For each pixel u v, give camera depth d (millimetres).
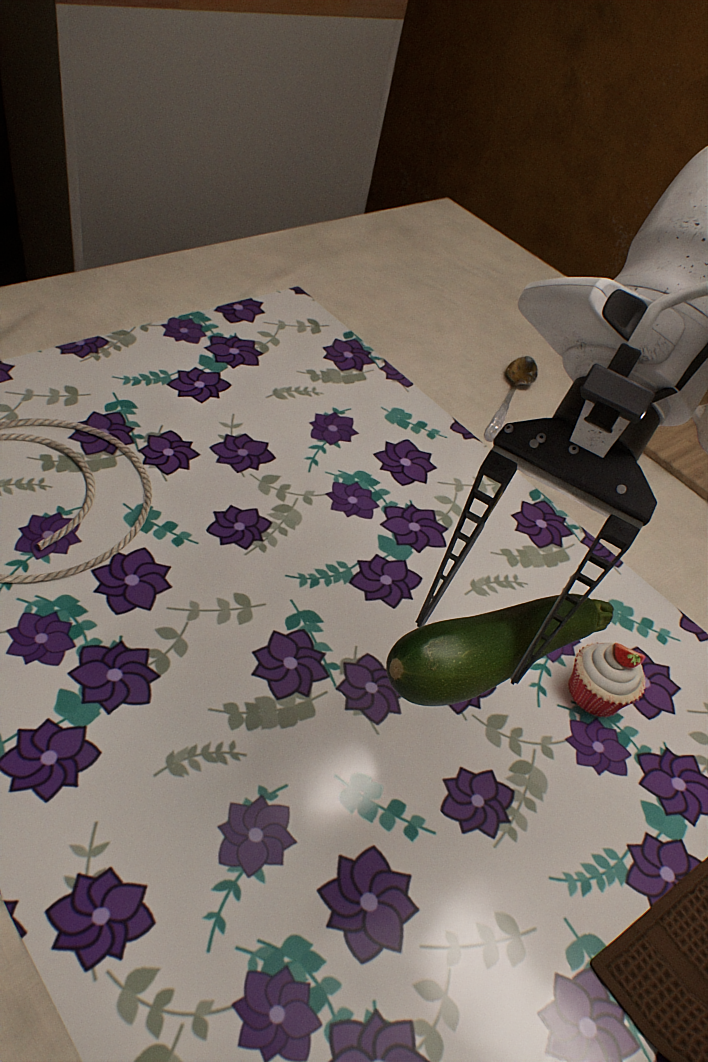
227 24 1614
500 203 2041
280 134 1836
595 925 633
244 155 1830
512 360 1183
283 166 1897
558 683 790
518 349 1207
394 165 2262
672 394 472
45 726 667
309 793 667
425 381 1108
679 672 827
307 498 908
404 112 2164
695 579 928
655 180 1720
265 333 1119
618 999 595
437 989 581
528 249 2029
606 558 925
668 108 1645
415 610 822
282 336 1121
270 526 868
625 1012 593
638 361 466
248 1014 550
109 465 889
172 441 934
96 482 868
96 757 657
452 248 1399
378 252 1342
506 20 1841
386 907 615
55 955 554
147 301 1124
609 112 1740
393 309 1224
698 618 886
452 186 2136
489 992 586
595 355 486
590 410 465
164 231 1870
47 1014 531
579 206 1878
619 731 764
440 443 1018
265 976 568
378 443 997
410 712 738
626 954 619
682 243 478
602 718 770
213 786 657
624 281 490
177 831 627
